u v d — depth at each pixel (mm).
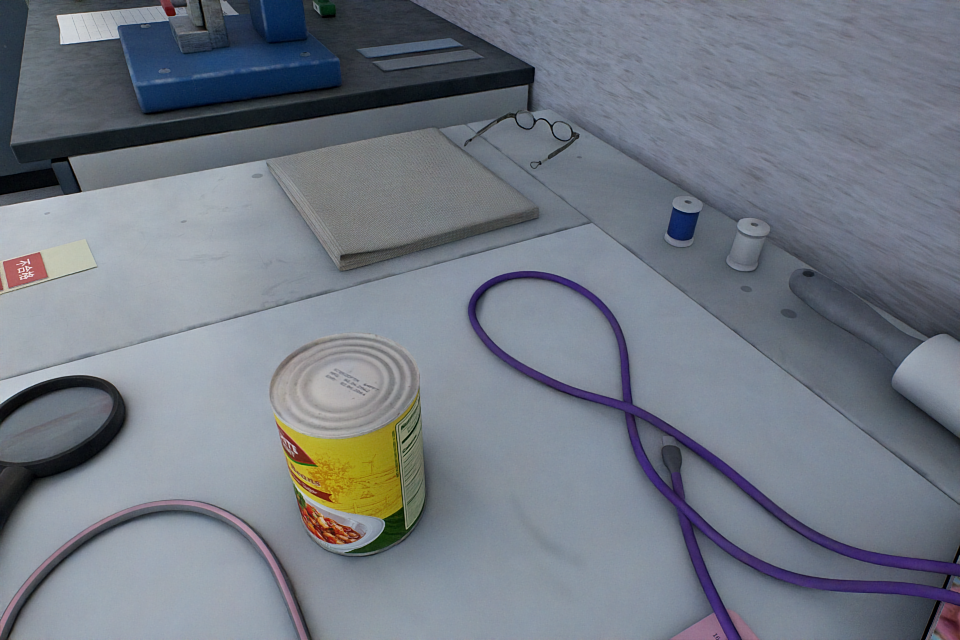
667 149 769
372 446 302
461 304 542
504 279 566
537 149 799
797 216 633
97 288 548
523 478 399
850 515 382
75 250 593
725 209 714
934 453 421
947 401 417
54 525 367
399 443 314
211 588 339
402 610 331
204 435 422
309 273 572
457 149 766
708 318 533
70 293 541
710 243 627
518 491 391
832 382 473
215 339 499
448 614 330
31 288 546
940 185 507
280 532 366
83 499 381
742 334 516
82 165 755
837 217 594
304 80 848
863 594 343
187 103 797
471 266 588
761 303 549
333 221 612
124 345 492
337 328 513
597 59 838
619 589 343
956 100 480
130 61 823
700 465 410
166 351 487
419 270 581
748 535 370
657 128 774
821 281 514
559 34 897
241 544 359
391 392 317
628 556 358
